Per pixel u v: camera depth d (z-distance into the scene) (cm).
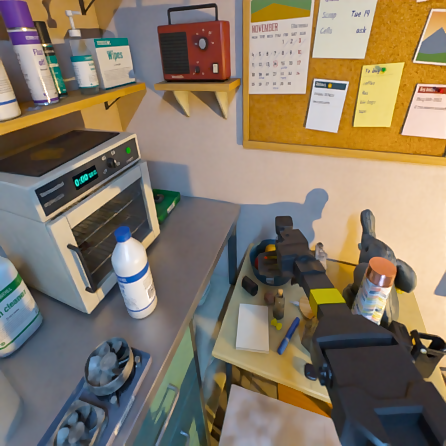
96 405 49.8
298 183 94.1
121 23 91.2
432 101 67.8
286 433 57.7
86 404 47.5
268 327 79.8
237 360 72.2
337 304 33.9
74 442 43.2
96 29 94.2
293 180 94.3
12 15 57.6
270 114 85.3
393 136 75.1
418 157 74.6
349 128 78.4
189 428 81.3
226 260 127.1
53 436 43.8
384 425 21.8
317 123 80.6
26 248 61.9
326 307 33.5
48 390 52.6
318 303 34.2
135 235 87.3
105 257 79.1
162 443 62.7
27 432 47.0
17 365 57.1
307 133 83.7
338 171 86.7
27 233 57.7
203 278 75.0
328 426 58.3
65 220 54.8
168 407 63.5
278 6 70.9
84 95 77.8
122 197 87.9
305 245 47.2
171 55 78.8
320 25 69.3
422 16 61.4
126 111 108.1
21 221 56.1
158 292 71.7
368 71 70.0
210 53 74.9
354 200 89.2
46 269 62.8
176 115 100.0
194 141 102.4
